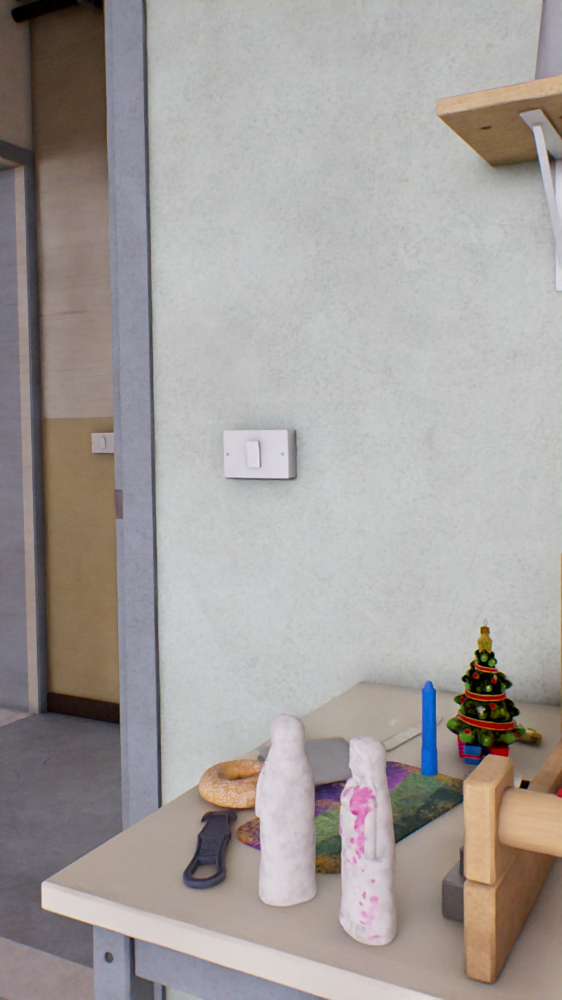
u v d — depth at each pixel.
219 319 1.489
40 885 2.282
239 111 1.453
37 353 3.642
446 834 0.861
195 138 1.495
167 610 1.566
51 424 3.641
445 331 1.308
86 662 3.611
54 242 3.592
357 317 1.372
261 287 1.449
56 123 3.560
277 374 1.442
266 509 1.463
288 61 1.408
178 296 1.526
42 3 3.442
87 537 3.579
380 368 1.358
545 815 0.617
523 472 1.263
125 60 1.541
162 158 1.528
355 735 1.144
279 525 1.453
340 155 1.373
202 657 1.536
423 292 1.321
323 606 1.422
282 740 0.735
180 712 1.563
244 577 1.489
